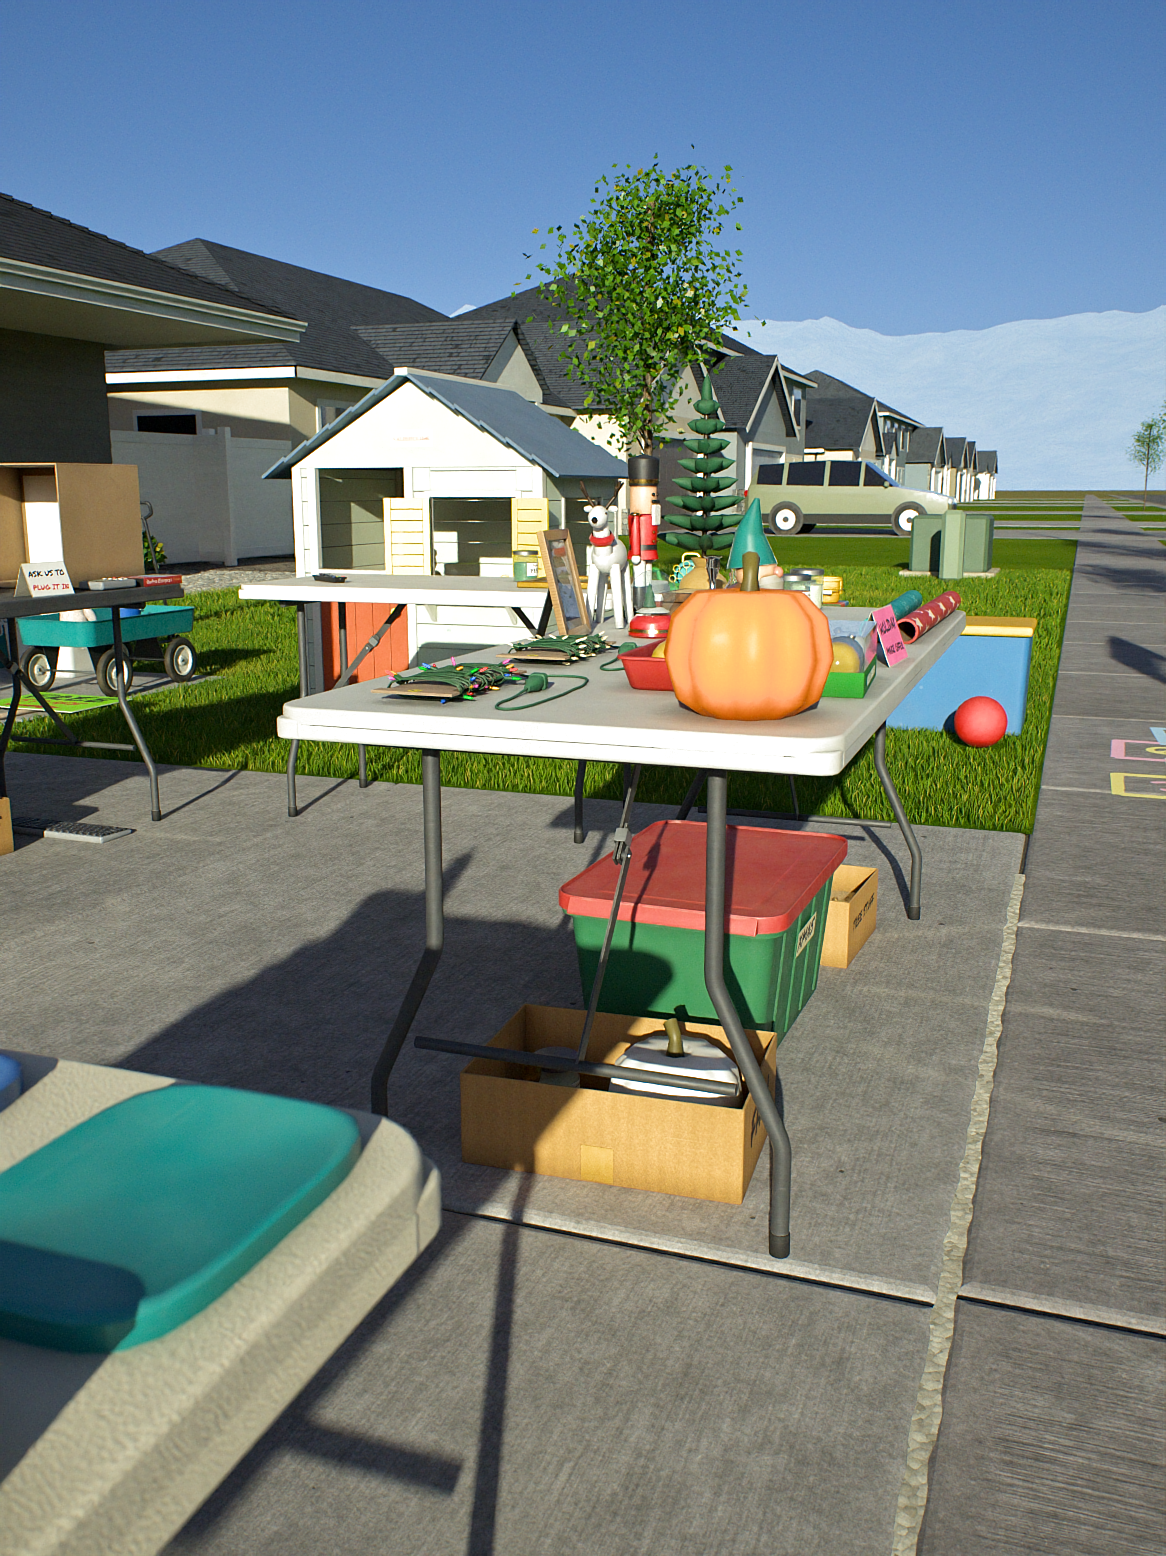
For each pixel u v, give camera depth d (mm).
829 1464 1448
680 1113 1971
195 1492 435
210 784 4808
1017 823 4213
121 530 4114
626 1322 1696
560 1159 2046
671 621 1734
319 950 3070
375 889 3539
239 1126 588
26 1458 402
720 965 1789
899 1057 2486
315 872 3697
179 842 4015
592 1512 1381
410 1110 2277
